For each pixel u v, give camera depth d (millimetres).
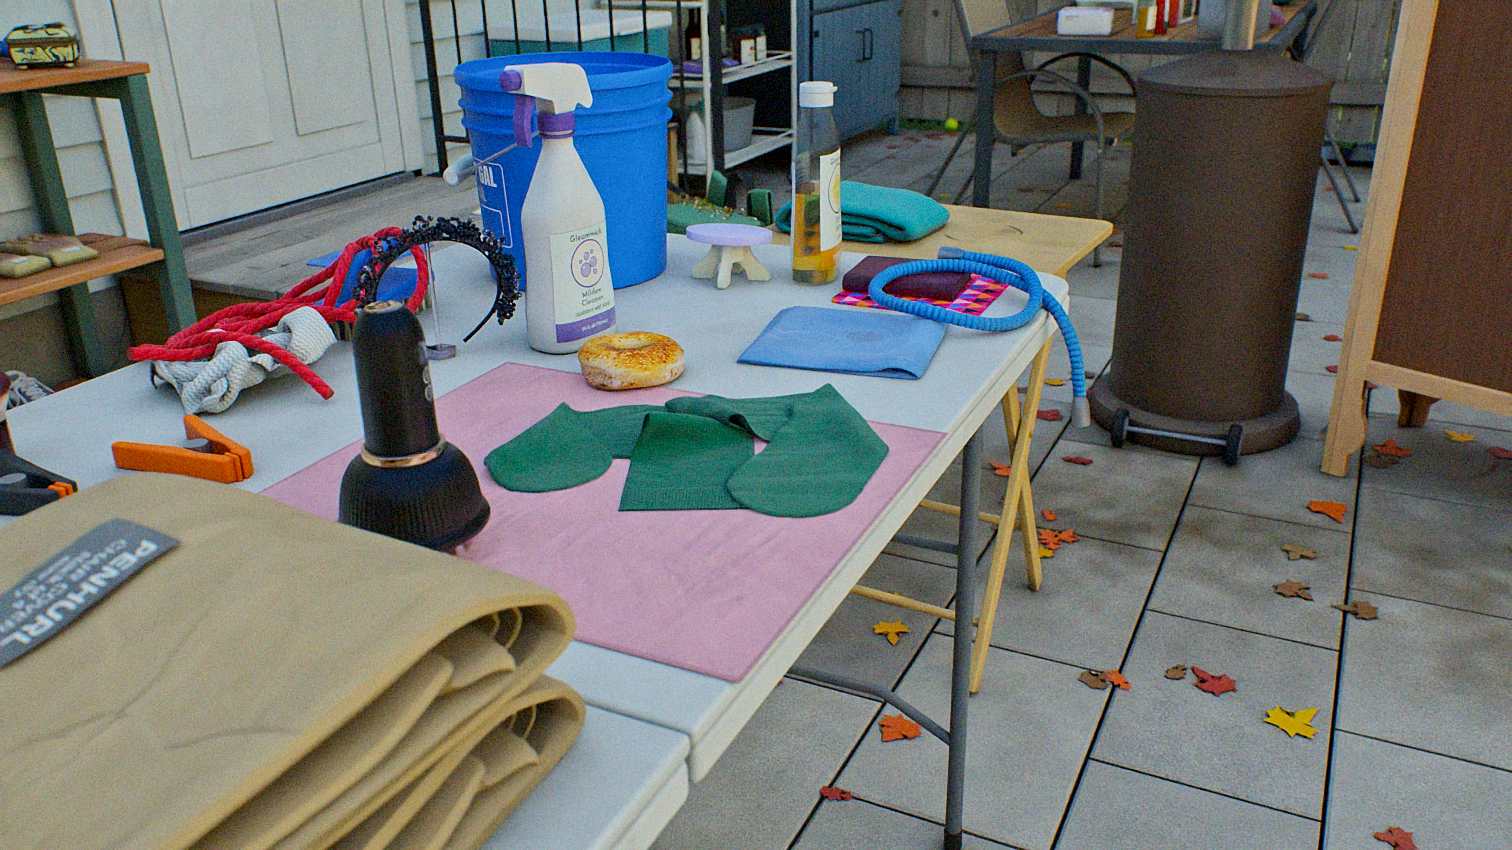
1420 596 2153
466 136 3834
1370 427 2829
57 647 521
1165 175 2587
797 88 5380
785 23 5308
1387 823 1635
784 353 1156
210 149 3195
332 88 3531
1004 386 1160
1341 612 2112
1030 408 1900
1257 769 1738
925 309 1204
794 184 1350
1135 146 2676
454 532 787
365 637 499
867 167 5705
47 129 2753
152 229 2661
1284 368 2739
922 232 1835
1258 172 2504
